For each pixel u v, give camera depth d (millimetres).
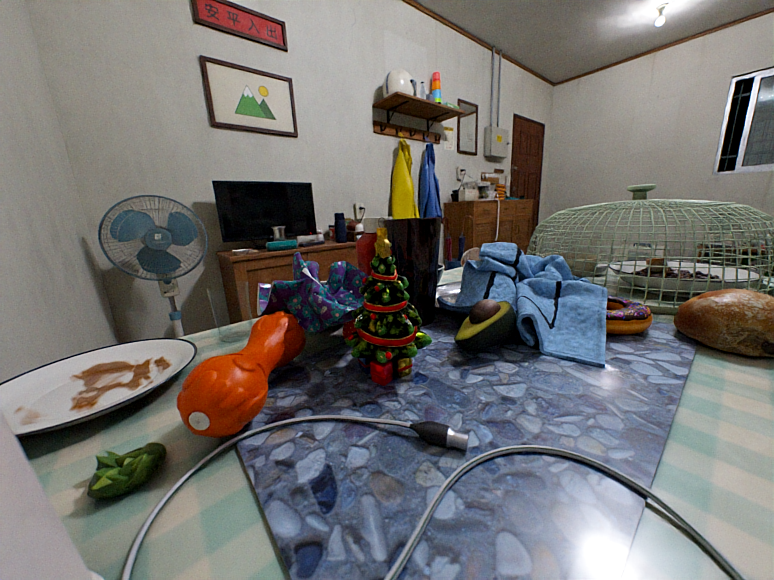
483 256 506
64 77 1251
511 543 147
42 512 105
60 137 1224
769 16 2663
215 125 1605
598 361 304
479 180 3278
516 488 176
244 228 1658
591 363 305
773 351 296
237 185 1603
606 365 304
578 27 2788
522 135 3725
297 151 1931
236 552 152
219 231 1709
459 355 340
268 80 1749
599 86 3689
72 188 1226
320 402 266
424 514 160
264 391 236
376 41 2187
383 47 2233
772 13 2649
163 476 199
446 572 137
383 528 157
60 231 922
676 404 241
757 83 2810
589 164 3917
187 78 1514
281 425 237
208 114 1593
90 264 1232
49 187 915
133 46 1370
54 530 109
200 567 146
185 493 186
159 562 149
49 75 1224
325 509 169
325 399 270
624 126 3573
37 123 945
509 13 2538
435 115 2518
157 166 1489
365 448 211
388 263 283
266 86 1747
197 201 1619
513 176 3731
